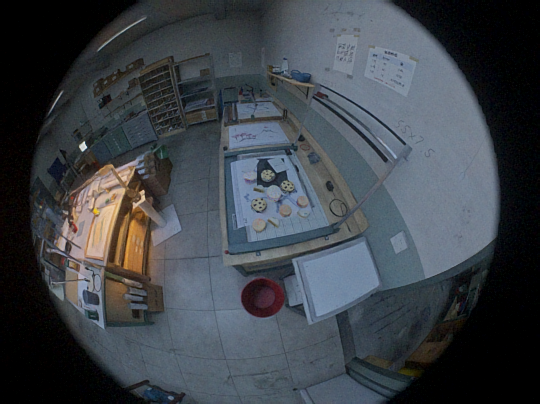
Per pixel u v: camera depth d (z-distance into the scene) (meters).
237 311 1.153
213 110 3.049
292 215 0.840
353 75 0.527
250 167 1.050
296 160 1.123
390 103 0.392
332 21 0.355
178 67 2.079
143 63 1.513
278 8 0.715
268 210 0.858
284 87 1.589
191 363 0.692
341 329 0.974
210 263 1.438
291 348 0.902
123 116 2.404
